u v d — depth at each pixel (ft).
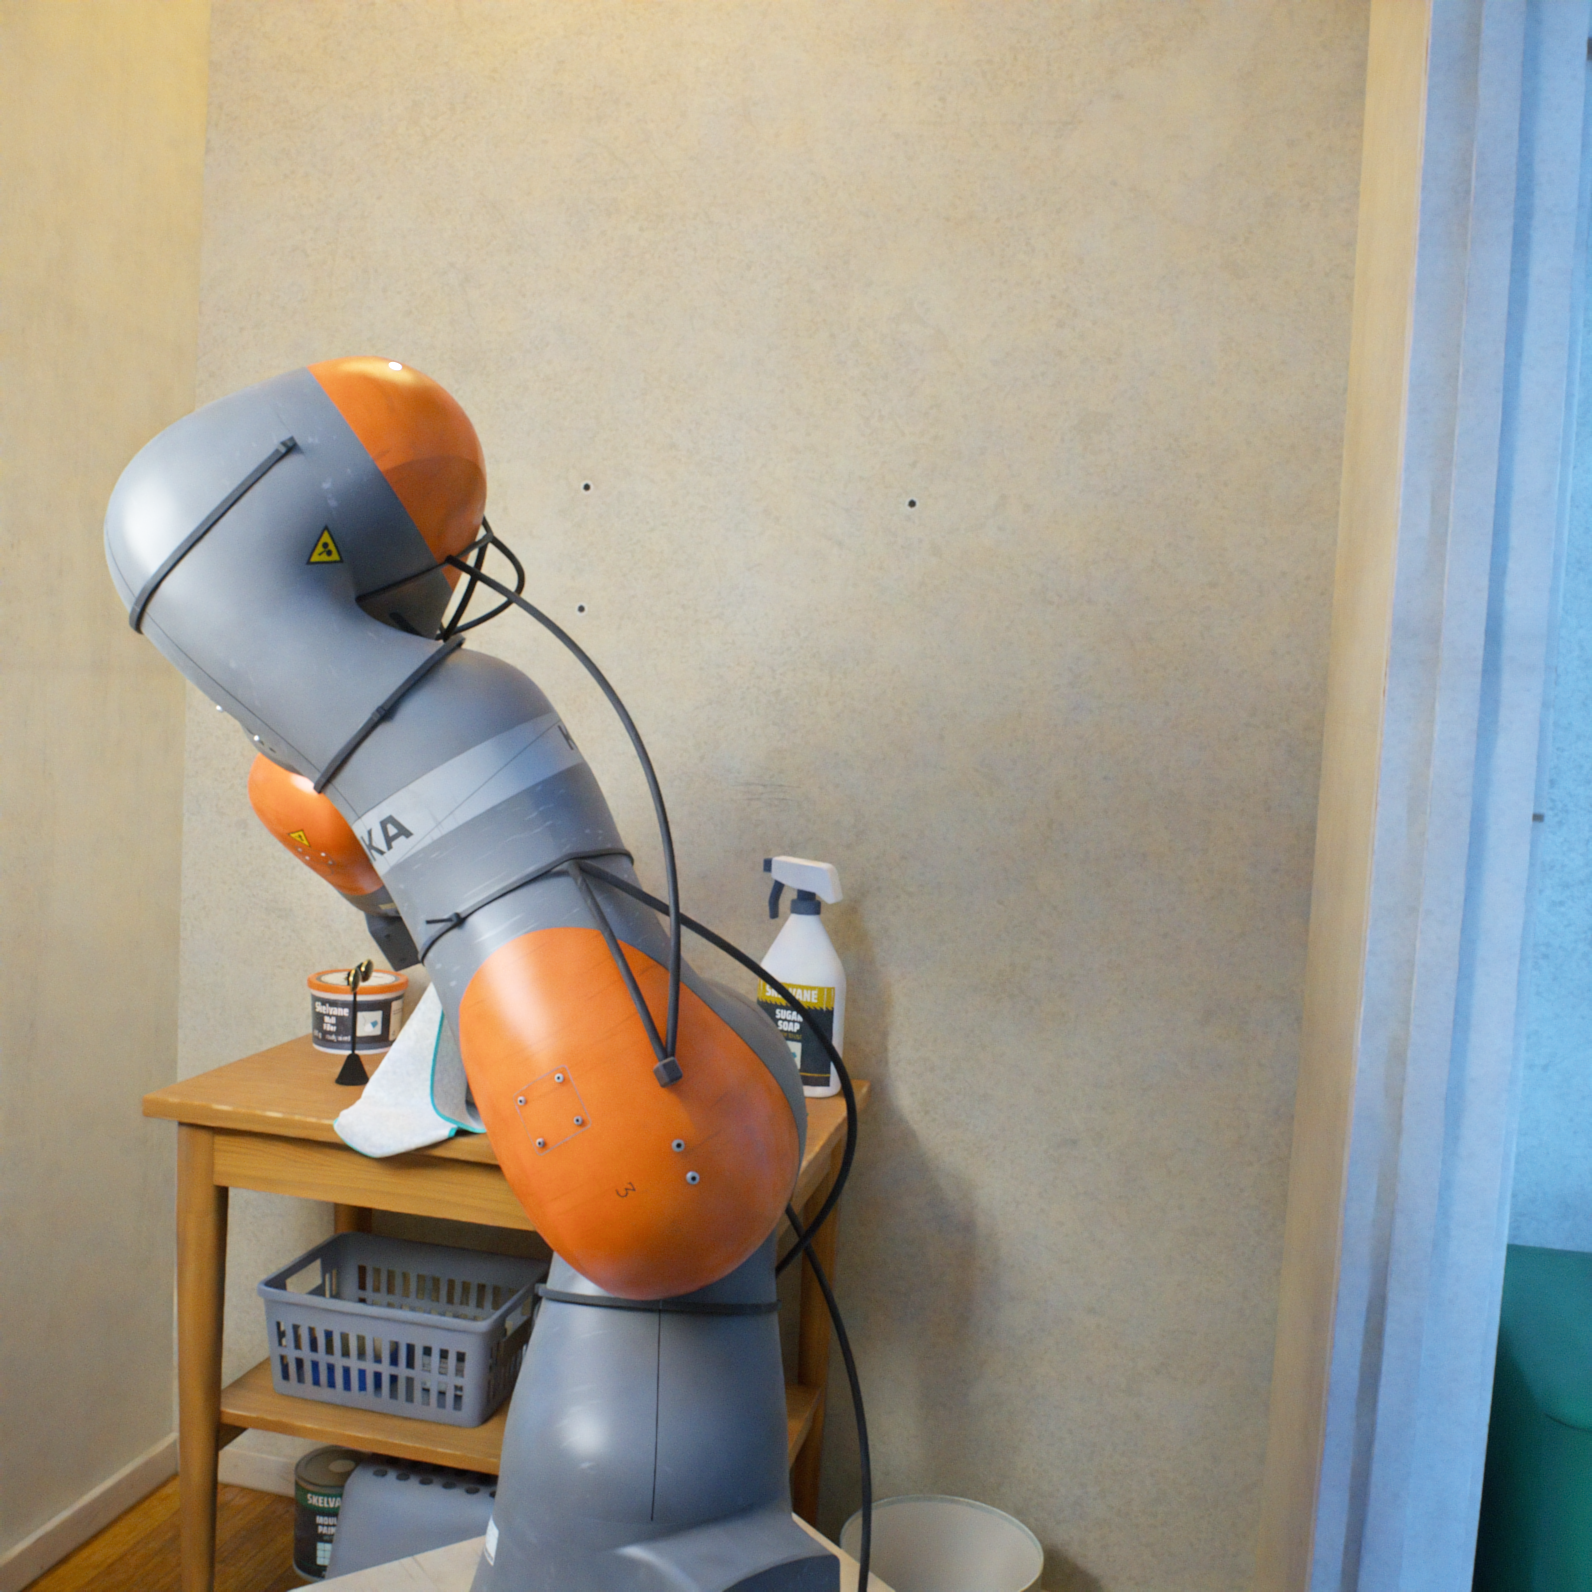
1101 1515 5.652
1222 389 5.348
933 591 5.612
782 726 5.765
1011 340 5.501
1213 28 5.287
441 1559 3.516
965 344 5.538
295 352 6.132
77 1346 5.897
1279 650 5.352
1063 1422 5.666
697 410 5.773
